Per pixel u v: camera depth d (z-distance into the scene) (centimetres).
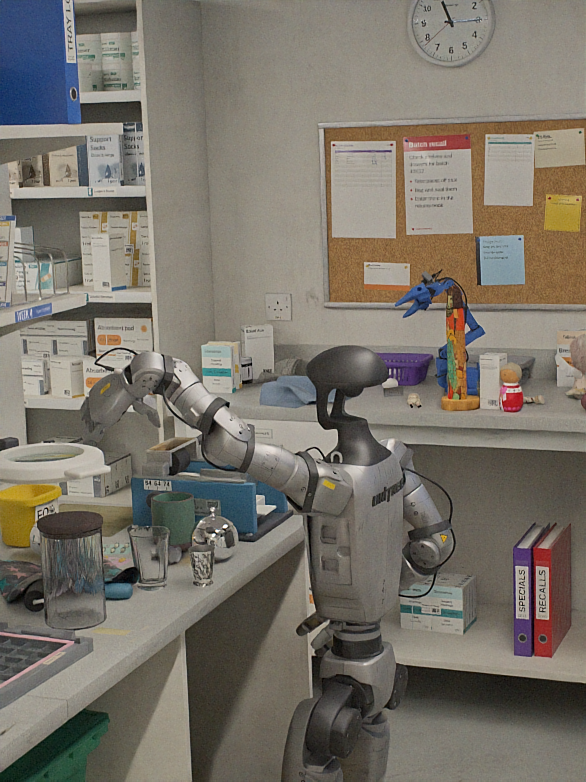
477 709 439.7
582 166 440.4
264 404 428.3
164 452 295.5
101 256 461.7
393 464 266.6
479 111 449.6
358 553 257.7
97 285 464.7
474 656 426.3
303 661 310.3
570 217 444.1
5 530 290.1
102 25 488.0
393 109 459.0
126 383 246.2
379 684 267.1
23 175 478.9
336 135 465.8
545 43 439.2
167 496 285.9
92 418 249.4
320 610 265.9
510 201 449.6
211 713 320.5
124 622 243.6
